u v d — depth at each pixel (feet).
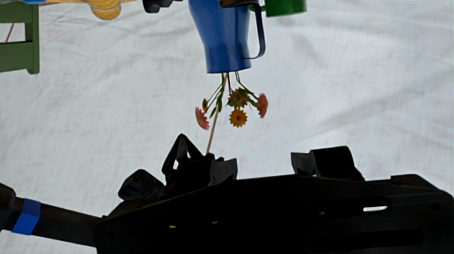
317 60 3.121
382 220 0.436
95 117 3.641
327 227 0.443
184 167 0.590
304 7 2.043
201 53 3.951
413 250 0.441
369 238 0.493
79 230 1.192
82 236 1.201
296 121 2.849
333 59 3.039
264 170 2.739
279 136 2.852
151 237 0.462
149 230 0.460
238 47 2.166
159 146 3.308
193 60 3.905
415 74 2.583
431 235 0.436
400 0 3.105
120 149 3.355
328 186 0.433
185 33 4.218
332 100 2.790
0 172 3.504
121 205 0.522
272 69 3.363
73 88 3.971
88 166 3.309
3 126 3.882
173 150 1.851
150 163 3.216
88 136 3.515
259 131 2.995
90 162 3.331
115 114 3.615
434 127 2.303
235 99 2.719
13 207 1.106
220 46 2.142
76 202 3.111
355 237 0.494
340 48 3.078
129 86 3.816
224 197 0.444
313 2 3.691
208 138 3.292
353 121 2.594
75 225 1.183
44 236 1.140
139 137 3.400
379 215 0.435
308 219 0.443
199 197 0.447
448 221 0.431
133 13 4.695
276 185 0.437
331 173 0.532
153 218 0.514
